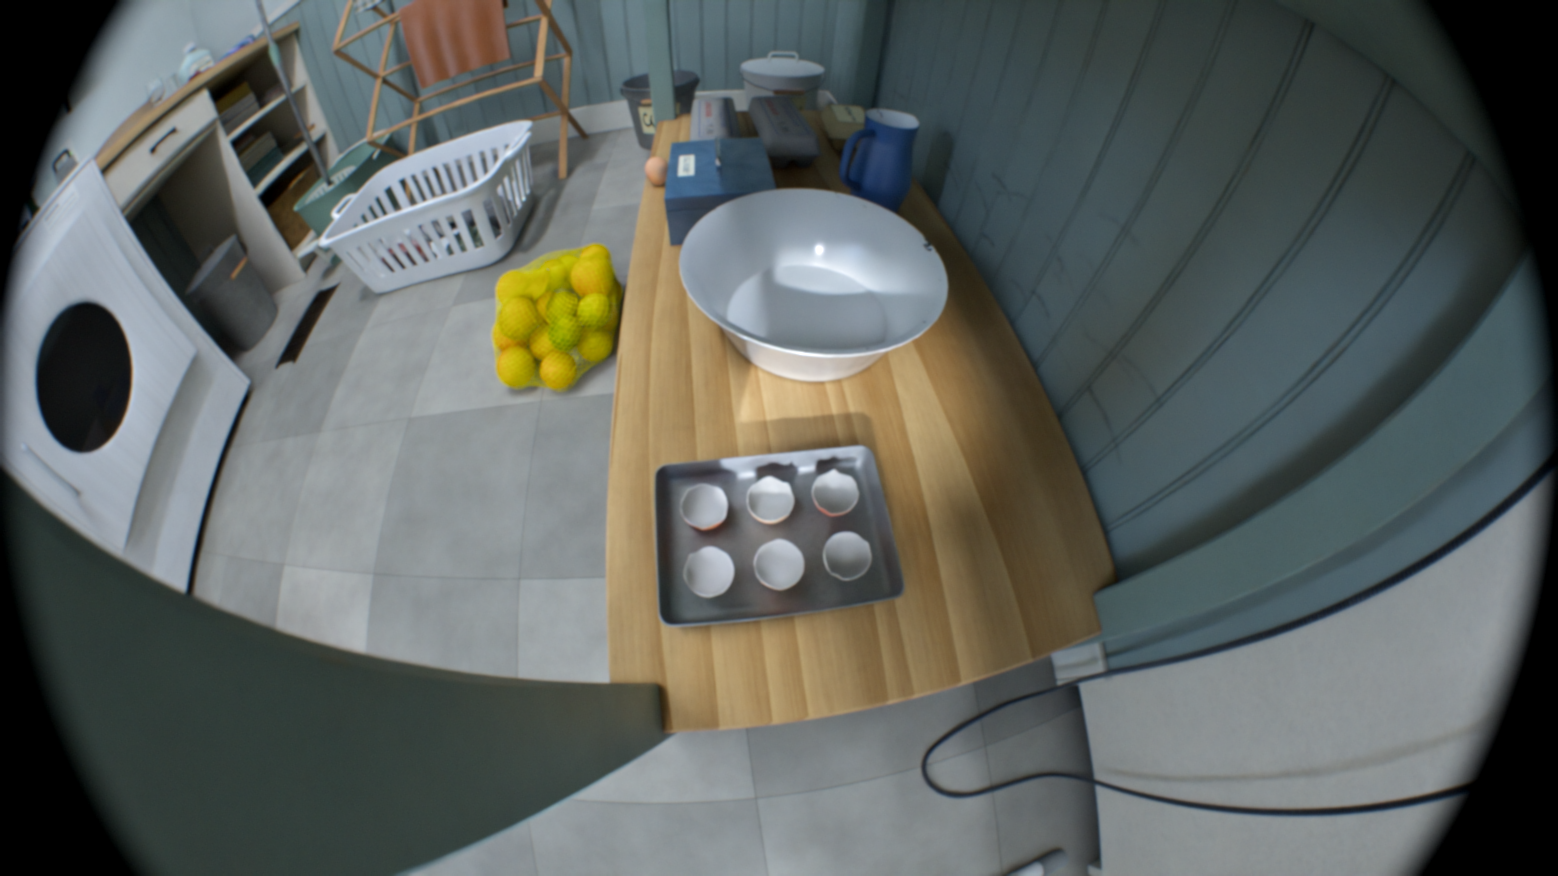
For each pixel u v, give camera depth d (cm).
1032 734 45.6
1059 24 32.7
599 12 94.2
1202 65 18.0
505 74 103.0
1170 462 33.6
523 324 64.7
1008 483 44.7
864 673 34.7
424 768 6.4
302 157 88.5
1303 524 14.8
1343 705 9.2
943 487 44.3
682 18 102.1
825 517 42.0
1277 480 20.7
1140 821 27.6
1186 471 31.5
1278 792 11.9
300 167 91.3
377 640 46.2
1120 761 34.6
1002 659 35.0
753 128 89.2
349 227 74.6
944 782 43.0
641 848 37.3
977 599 38.2
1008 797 41.0
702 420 47.3
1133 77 26.7
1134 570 38.4
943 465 45.6
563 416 68.9
